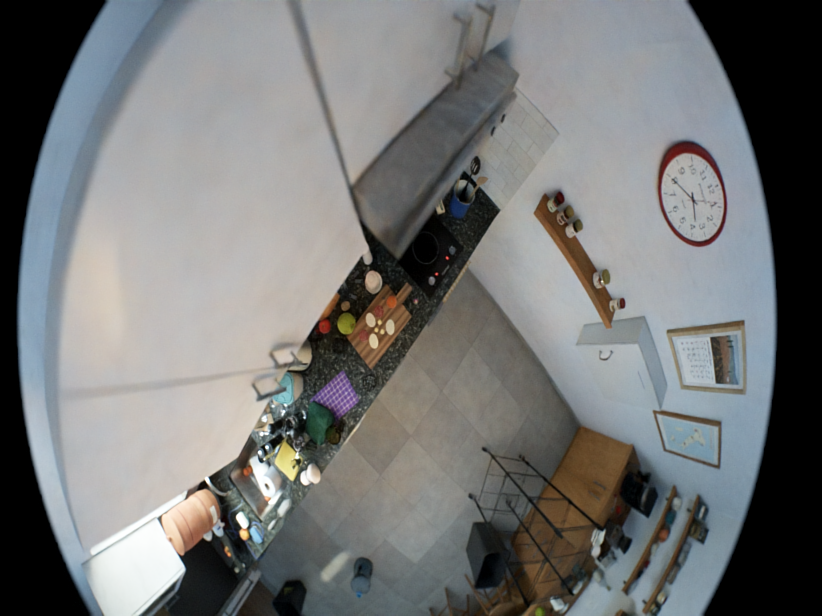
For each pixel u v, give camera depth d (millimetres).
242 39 109
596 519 1172
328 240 501
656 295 557
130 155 76
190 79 93
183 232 173
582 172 633
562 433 2109
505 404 2142
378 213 451
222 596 936
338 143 332
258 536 1175
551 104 561
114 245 92
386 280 1302
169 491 326
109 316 106
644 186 411
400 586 2018
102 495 103
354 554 2052
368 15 190
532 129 699
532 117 661
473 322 2194
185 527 732
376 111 348
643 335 663
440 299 1293
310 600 1996
